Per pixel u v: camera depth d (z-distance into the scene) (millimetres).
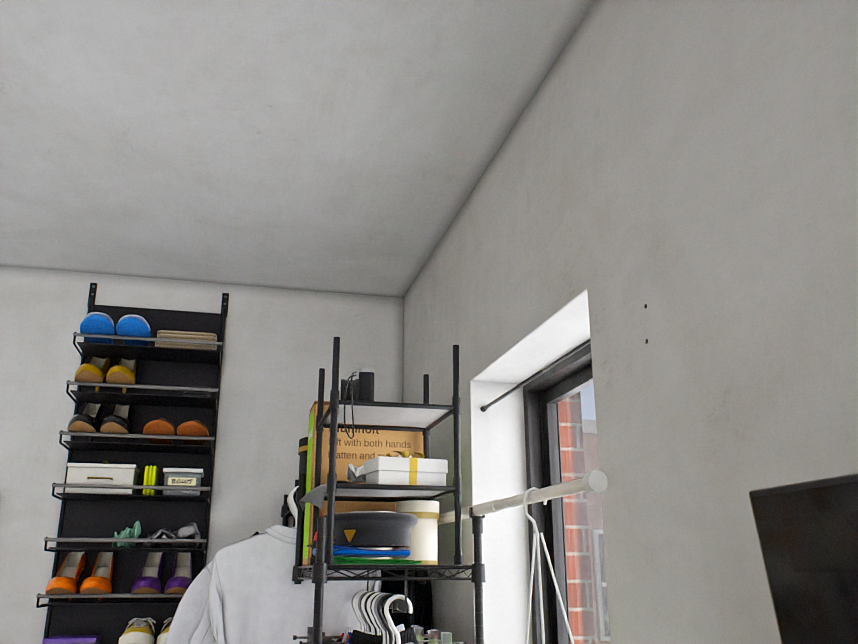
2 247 2601
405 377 2939
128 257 2686
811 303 859
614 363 1304
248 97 1785
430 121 1882
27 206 2311
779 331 908
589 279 1422
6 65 1670
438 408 1809
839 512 616
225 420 2785
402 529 1740
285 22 1543
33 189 2209
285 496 2721
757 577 914
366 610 1871
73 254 2659
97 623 2495
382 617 1709
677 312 1125
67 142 1969
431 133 1934
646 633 1144
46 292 2765
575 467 2111
